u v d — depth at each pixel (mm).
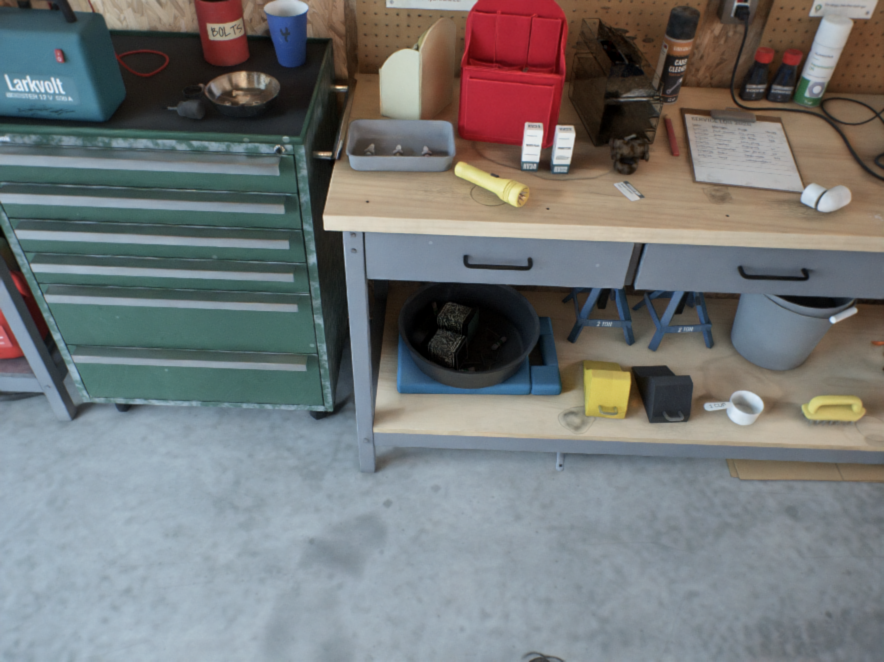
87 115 1478
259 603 1790
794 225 1447
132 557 1864
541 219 1434
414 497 2013
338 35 1793
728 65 1836
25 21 1400
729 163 1590
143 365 1937
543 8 1501
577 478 2073
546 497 2026
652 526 1974
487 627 1767
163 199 1533
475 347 2076
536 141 1501
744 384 2071
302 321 1813
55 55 1394
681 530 1968
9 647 1698
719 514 2006
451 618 1780
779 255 1505
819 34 1693
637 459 2126
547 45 1538
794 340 2004
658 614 1803
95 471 2038
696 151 1621
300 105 1574
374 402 2006
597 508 2007
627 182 1532
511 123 1578
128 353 1880
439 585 1838
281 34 1632
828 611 1823
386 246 1510
